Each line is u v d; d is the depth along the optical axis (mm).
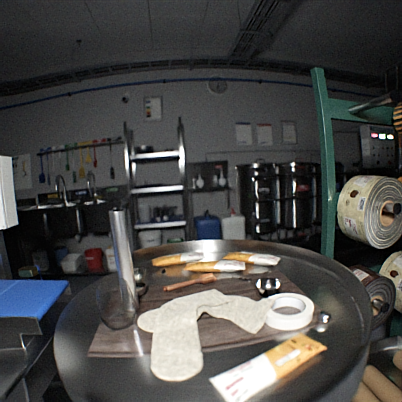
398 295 742
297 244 2449
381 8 1938
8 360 447
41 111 2704
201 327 475
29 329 437
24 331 437
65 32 2024
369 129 2269
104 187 2927
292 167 2605
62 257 2615
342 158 3280
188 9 1965
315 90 769
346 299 494
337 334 380
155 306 572
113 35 2276
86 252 2606
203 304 530
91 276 2673
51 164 2818
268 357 330
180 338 430
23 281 622
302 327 427
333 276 630
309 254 744
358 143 3289
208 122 2997
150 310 541
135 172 2924
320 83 743
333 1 1822
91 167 2894
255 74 2983
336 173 2411
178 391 299
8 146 2694
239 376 298
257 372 300
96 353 382
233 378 298
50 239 2657
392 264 814
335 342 359
